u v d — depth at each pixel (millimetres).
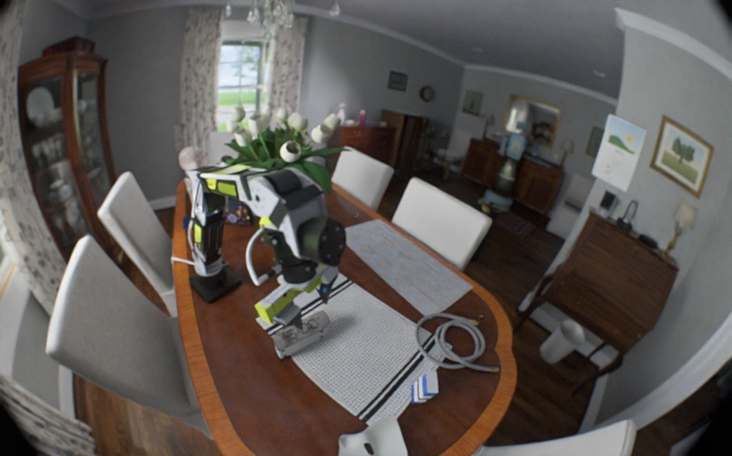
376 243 1020
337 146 2982
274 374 454
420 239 1114
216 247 572
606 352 918
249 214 976
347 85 2978
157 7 1145
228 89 2166
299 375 466
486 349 570
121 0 752
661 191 646
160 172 2046
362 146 3113
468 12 1613
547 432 626
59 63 382
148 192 2029
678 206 539
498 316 691
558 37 1343
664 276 527
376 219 1208
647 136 672
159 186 2097
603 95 2174
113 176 1425
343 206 1288
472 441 313
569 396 808
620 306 677
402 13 2054
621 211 909
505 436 688
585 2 632
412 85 3624
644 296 589
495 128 4034
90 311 287
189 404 447
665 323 471
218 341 494
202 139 2099
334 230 305
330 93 2899
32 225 414
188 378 533
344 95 3031
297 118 909
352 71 2907
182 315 527
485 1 1278
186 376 537
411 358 544
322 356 525
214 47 1733
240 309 609
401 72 3367
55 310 182
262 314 304
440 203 1050
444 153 4258
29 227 378
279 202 273
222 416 315
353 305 700
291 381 446
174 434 498
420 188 1146
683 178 484
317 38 2395
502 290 1822
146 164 1898
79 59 547
